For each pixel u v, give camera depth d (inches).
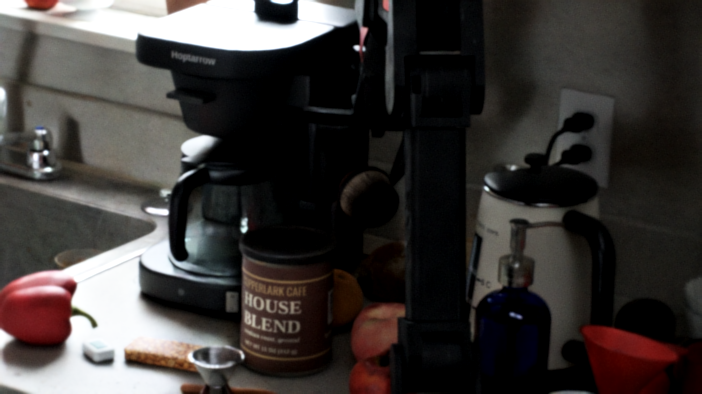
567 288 81.41
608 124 91.93
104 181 107.05
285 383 83.04
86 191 105.39
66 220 104.76
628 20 90.22
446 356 73.19
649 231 91.45
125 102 107.88
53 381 82.53
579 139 92.97
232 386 82.59
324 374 84.03
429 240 73.18
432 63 73.13
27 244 106.61
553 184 81.49
